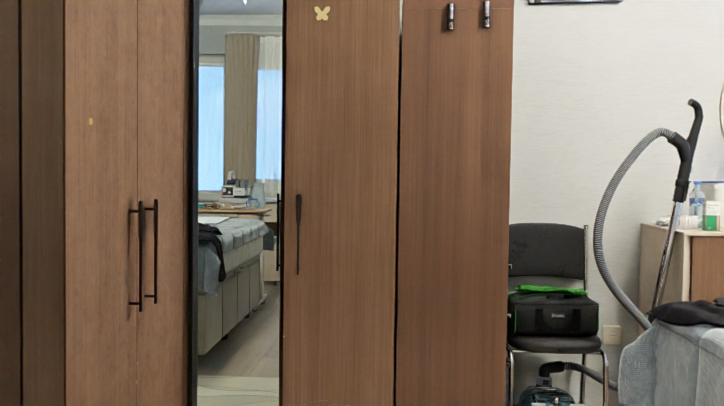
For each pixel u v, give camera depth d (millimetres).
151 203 2102
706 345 1722
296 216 2663
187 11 2401
